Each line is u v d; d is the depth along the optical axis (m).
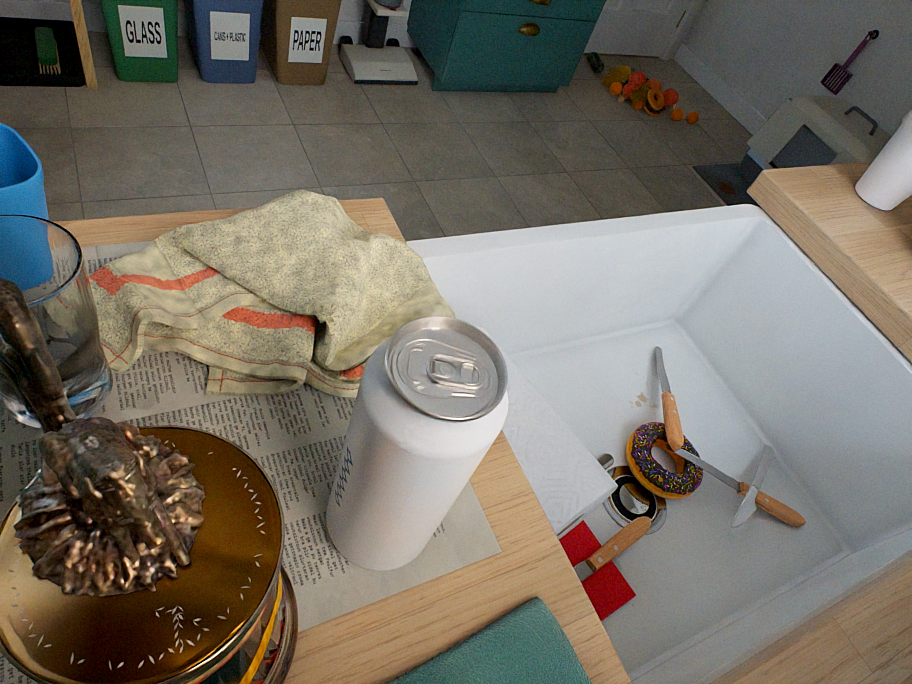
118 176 1.732
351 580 0.352
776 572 0.749
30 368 0.216
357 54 2.388
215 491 0.226
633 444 0.777
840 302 0.759
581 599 0.383
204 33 1.968
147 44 1.926
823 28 2.711
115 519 0.185
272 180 1.897
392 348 0.255
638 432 0.787
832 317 0.770
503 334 0.791
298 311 0.421
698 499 0.785
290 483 0.378
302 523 0.365
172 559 0.204
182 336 0.408
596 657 0.363
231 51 2.052
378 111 2.296
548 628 0.355
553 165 2.394
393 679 0.327
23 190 0.342
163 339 0.408
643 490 0.767
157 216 0.484
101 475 0.173
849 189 0.862
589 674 0.356
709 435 0.859
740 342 0.894
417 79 2.521
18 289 0.218
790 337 0.824
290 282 0.436
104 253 0.447
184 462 0.227
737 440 0.868
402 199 2.012
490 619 0.360
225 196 1.799
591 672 0.357
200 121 1.979
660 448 0.820
